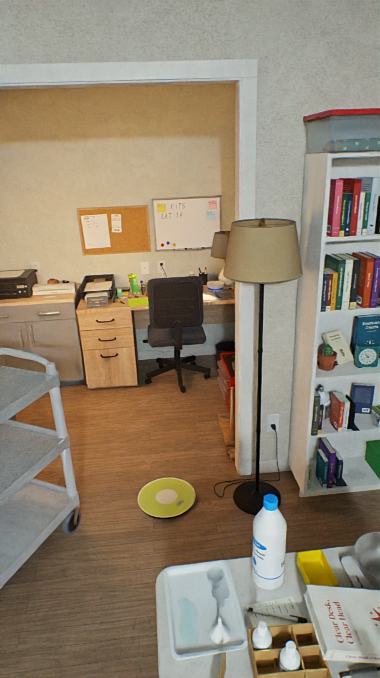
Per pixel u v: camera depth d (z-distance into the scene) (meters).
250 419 2.632
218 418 3.367
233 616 1.139
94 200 3.844
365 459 2.742
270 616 1.136
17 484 1.932
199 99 3.637
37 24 1.829
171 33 1.888
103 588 2.083
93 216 3.877
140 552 2.266
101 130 3.649
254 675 0.983
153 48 1.902
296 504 2.536
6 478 1.984
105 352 3.713
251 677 1.007
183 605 1.171
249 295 2.344
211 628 1.102
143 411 3.528
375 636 1.009
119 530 2.406
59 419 2.163
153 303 3.475
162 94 3.597
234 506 2.539
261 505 2.507
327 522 2.404
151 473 2.831
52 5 1.811
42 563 2.226
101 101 3.572
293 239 1.938
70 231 3.919
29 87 1.956
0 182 3.717
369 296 2.119
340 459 2.475
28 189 3.759
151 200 3.891
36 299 3.637
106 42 1.877
